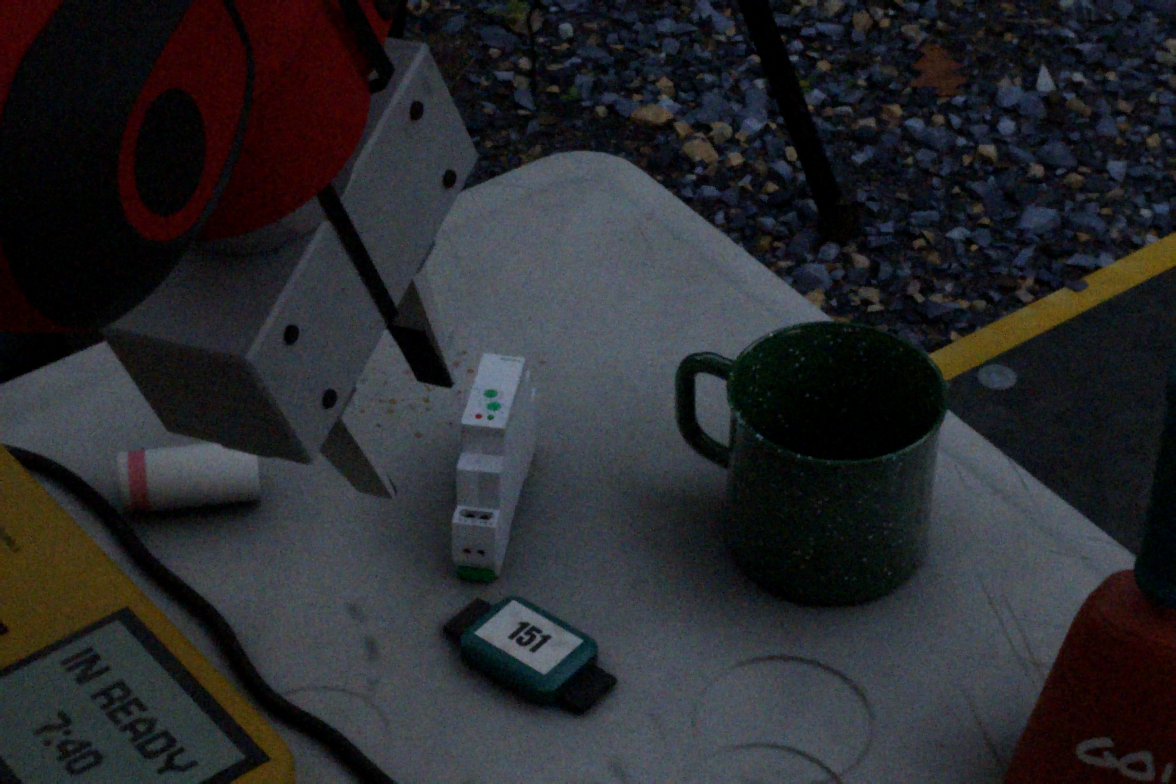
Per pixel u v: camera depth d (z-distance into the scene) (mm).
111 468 1189
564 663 1084
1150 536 956
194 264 860
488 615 1104
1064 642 999
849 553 1107
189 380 859
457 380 1235
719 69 2773
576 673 1087
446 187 917
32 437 1204
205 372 849
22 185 681
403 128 886
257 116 795
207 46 724
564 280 1291
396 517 1166
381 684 1093
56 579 1029
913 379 1132
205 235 825
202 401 868
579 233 1318
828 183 2512
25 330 720
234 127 740
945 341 2447
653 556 1149
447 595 1131
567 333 1261
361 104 835
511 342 1256
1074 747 1007
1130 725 990
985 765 1062
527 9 2839
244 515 1167
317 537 1157
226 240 851
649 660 1104
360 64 834
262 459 1194
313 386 867
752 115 2700
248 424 868
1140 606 982
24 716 974
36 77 682
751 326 1266
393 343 1255
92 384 1231
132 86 692
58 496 1175
